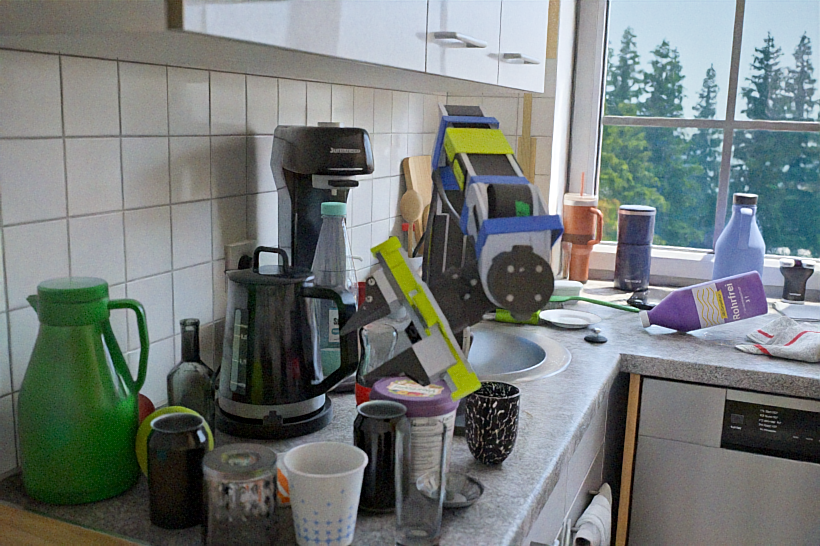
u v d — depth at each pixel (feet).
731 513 5.289
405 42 3.915
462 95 7.477
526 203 2.768
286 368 3.745
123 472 3.138
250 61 3.688
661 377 5.372
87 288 3.018
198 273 4.343
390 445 2.999
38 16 2.609
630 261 7.292
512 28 5.557
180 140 4.096
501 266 2.575
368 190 6.193
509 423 3.455
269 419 3.625
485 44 4.657
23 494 3.125
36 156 3.271
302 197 4.554
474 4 4.785
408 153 6.844
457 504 2.979
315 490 2.706
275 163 4.666
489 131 3.290
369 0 3.515
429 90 6.627
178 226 4.150
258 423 3.754
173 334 4.205
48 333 3.014
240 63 3.847
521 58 5.418
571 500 4.455
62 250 3.449
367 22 3.519
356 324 2.829
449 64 4.498
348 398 4.327
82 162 3.504
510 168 3.015
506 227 2.633
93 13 2.522
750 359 5.270
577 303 6.789
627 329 5.966
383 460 3.004
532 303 2.601
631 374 5.390
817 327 5.584
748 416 5.152
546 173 7.294
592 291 7.298
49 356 2.999
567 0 7.217
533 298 2.600
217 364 4.587
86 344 3.030
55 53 3.312
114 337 3.167
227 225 4.545
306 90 5.200
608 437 5.656
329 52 3.236
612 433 5.843
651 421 5.396
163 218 4.036
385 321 6.001
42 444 2.993
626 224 7.263
